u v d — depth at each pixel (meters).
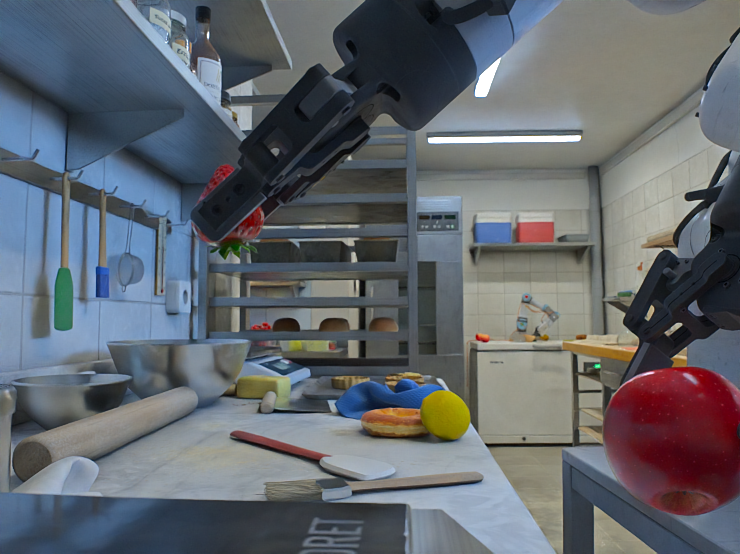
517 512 0.486
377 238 1.777
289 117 0.285
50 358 1.014
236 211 0.317
